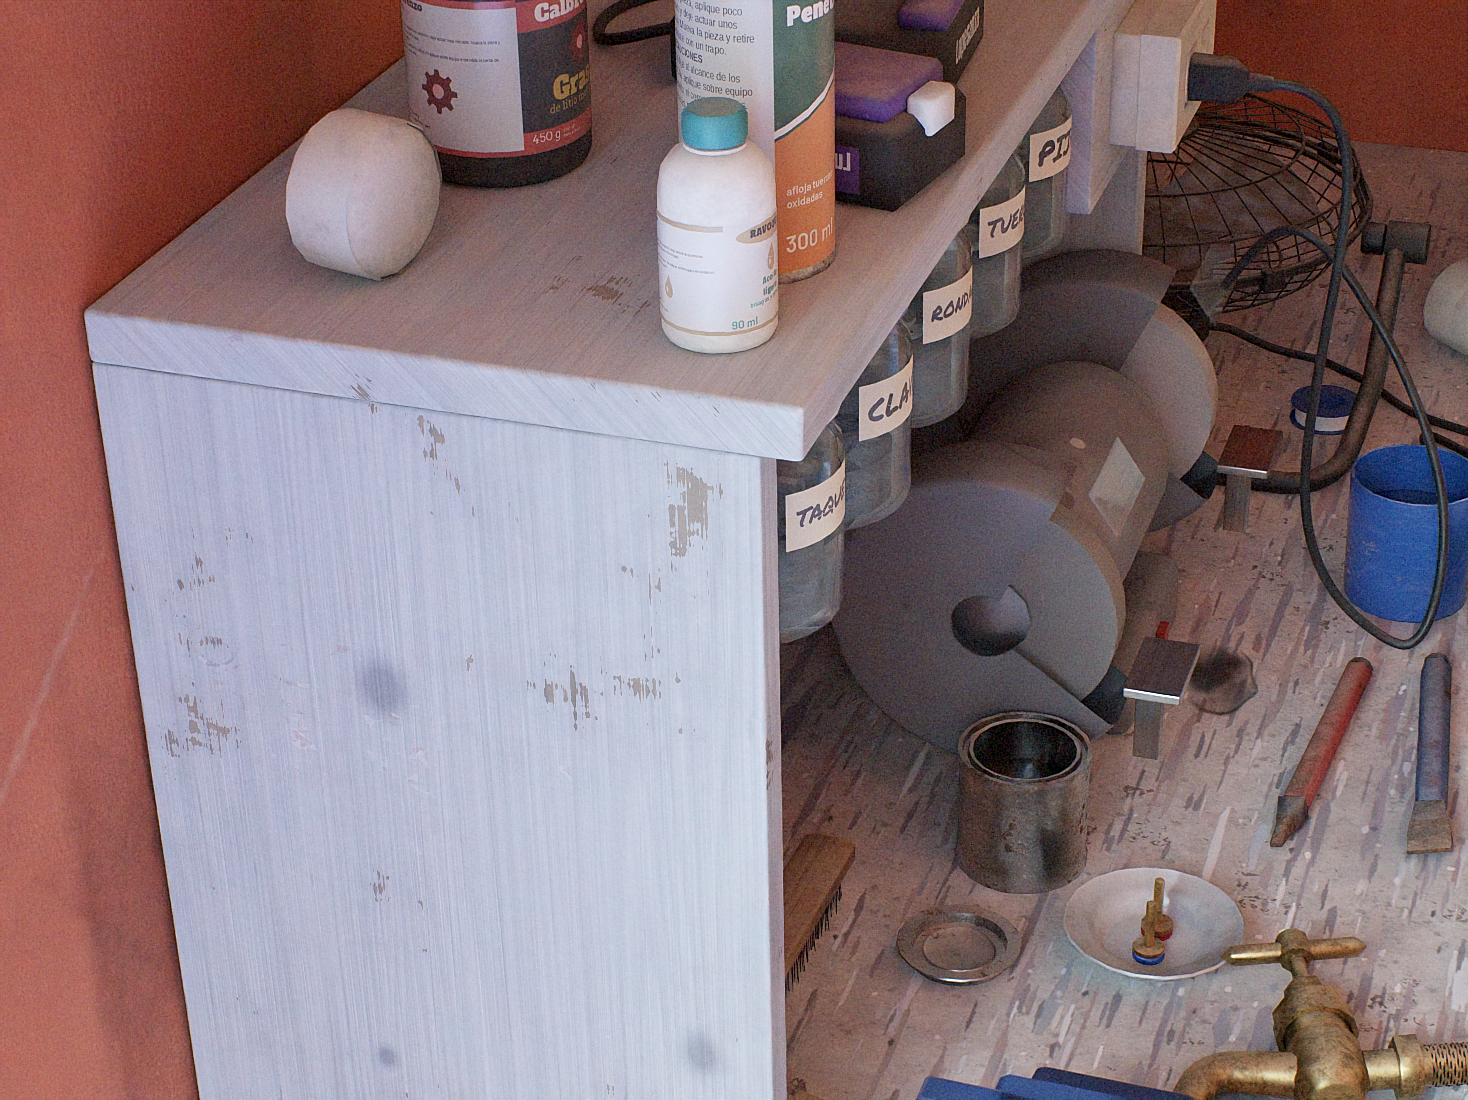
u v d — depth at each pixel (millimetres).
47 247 1188
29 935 1255
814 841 1613
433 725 1262
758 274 1149
